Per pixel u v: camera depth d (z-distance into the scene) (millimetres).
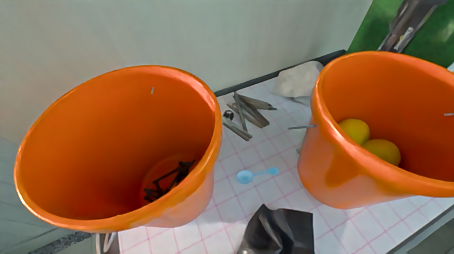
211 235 427
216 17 494
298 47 709
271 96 675
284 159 532
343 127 436
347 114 472
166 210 219
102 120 358
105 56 448
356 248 411
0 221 807
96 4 373
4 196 718
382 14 528
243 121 586
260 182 495
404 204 462
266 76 723
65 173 288
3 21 336
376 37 563
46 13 352
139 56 482
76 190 291
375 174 242
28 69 402
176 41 495
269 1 525
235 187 488
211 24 502
